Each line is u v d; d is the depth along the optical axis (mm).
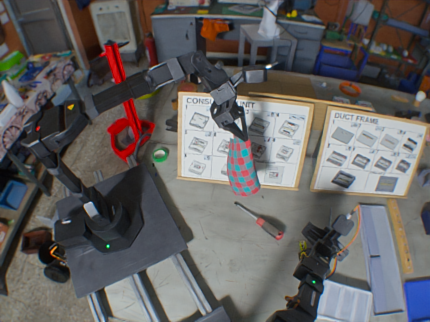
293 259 673
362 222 732
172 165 913
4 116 1194
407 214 740
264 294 610
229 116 422
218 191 837
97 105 387
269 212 780
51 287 1277
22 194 1496
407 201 776
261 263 670
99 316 538
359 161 757
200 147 812
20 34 2953
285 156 787
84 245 658
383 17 2029
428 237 670
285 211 780
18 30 2710
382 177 766
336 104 718
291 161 791
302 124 738
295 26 2031
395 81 2520
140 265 634
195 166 842
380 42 2482
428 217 681
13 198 1470
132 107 1719
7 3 2484
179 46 2392
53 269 1214
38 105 1460
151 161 926
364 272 625
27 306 1169
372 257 648
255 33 1782
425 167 882
